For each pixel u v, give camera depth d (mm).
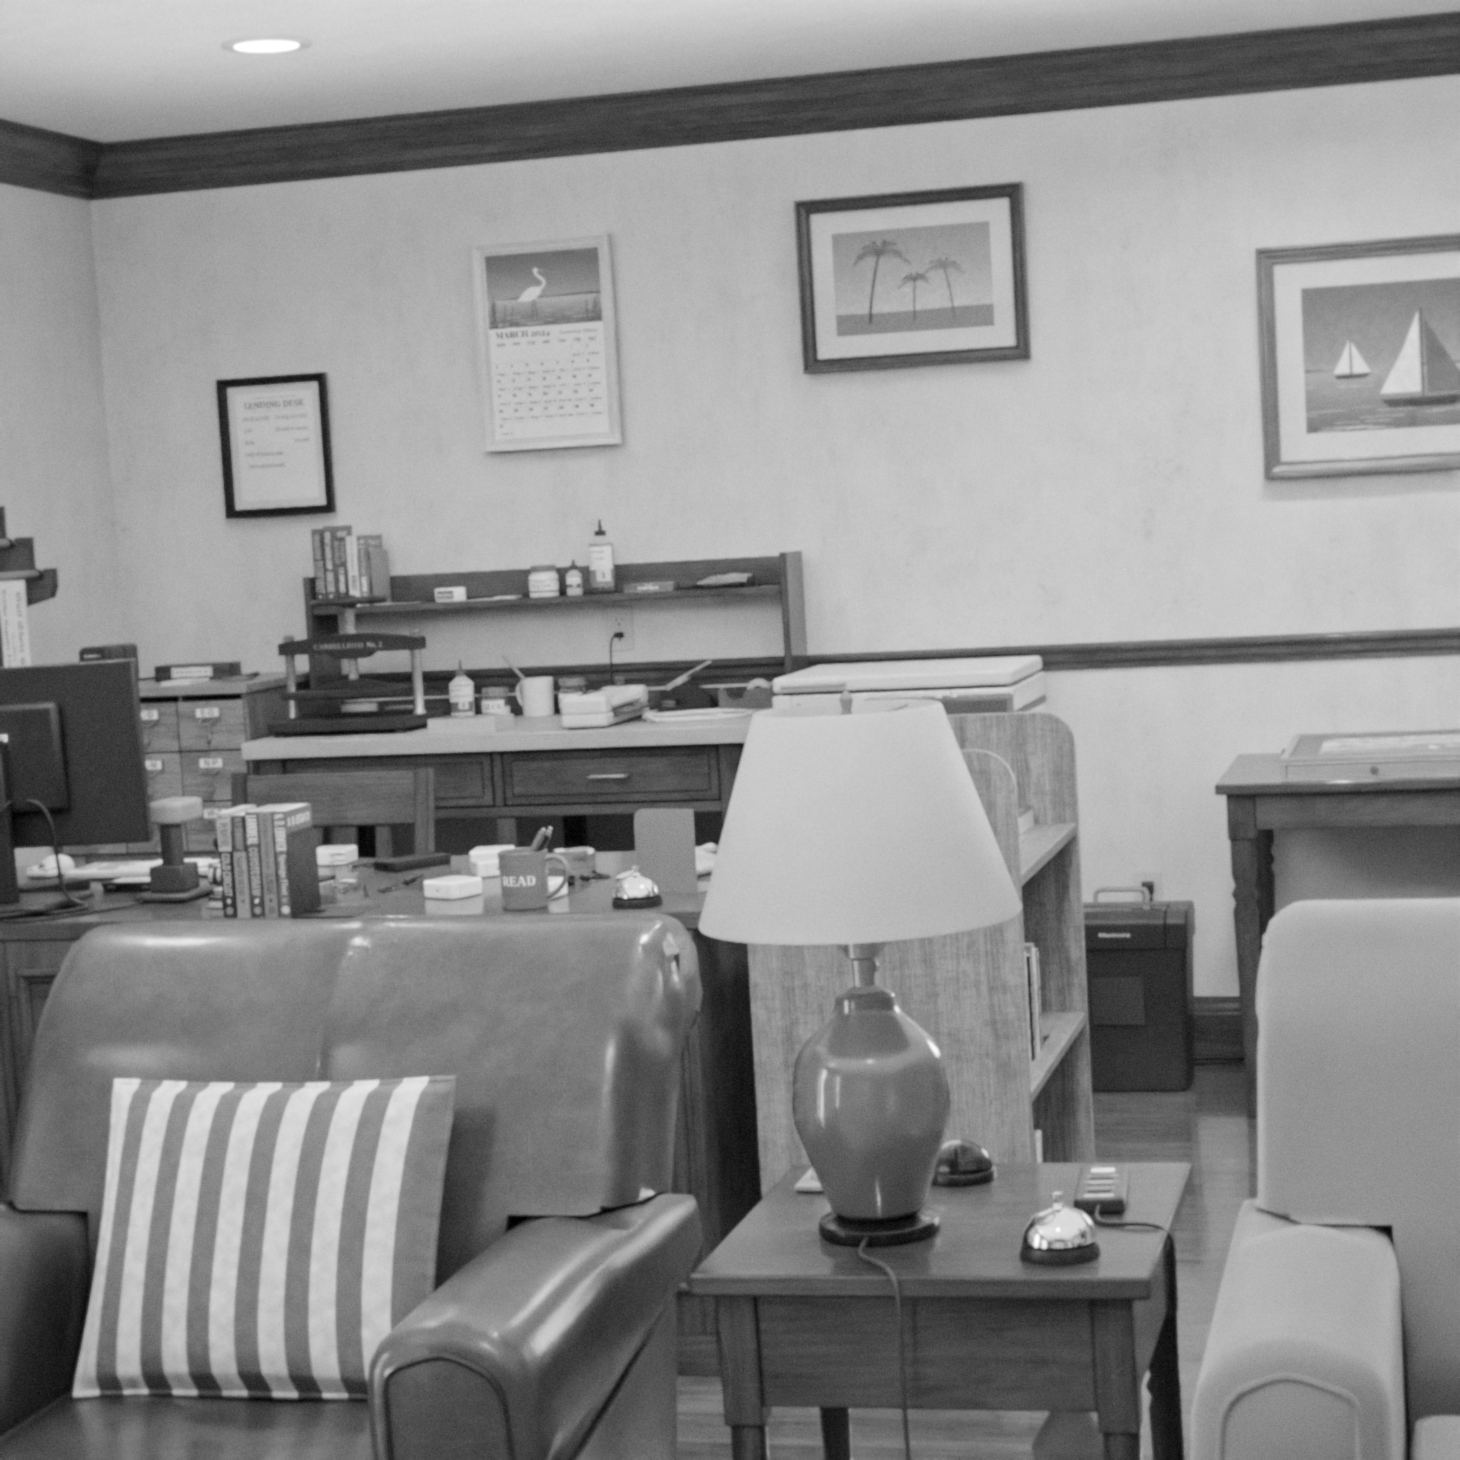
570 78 6509
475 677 7091
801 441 6838
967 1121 4330
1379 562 6516
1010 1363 2839
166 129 6955
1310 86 6446
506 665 7087
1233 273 6539
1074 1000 4966
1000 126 6644
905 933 2812
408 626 7145
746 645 6922
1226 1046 6695
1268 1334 2524
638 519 6962
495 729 6514
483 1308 2748
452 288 7029
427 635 7134
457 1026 3245
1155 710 6681
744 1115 4674
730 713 6679
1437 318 6409
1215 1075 6513
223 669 6989
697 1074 4427
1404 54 6366
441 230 7022
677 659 6971
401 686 6729
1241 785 5962
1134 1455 2817
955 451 6744
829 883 2825
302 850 4623
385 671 7172
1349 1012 2991
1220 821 6666
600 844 7068
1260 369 6500
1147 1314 2970
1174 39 6425
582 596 6817
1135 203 6581
